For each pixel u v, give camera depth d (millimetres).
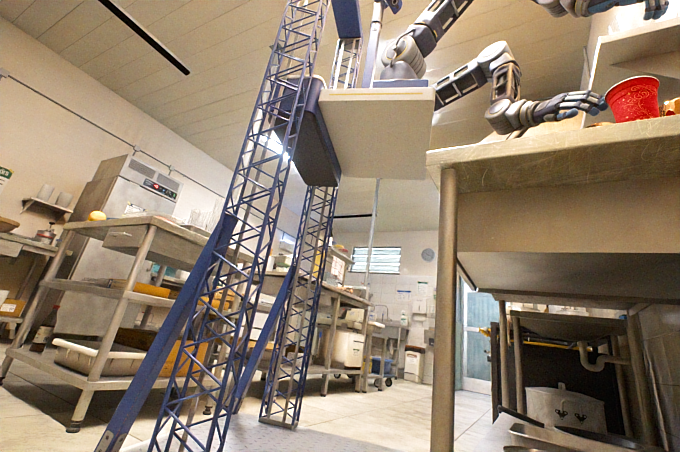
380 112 934
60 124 3542
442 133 3817
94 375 1257
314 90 956
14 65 3241
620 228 616
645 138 529
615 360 1860
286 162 5044
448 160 684
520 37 2570
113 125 4007
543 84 2954
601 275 783
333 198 1330
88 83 3797
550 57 2695
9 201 3154
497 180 715
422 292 6378
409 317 6308
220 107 4001
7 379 1736
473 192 782
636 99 586
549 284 934
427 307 6192
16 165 3213
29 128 3314
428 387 5023
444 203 673
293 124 959
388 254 7116
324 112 972
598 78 1081
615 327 1782
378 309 6669
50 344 3168
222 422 968
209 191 5191
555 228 668
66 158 3572
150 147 4396
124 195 3391
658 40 935
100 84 3907
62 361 1440
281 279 2621
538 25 2460
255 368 1130
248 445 817
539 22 2438
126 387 1348
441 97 1182
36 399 1492
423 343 5999
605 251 612
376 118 961
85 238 3138
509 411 1268
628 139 539
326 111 966
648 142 535
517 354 1913
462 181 742
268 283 2669
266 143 893
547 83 2937
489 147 652
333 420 2002
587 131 575
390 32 2702
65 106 3590
